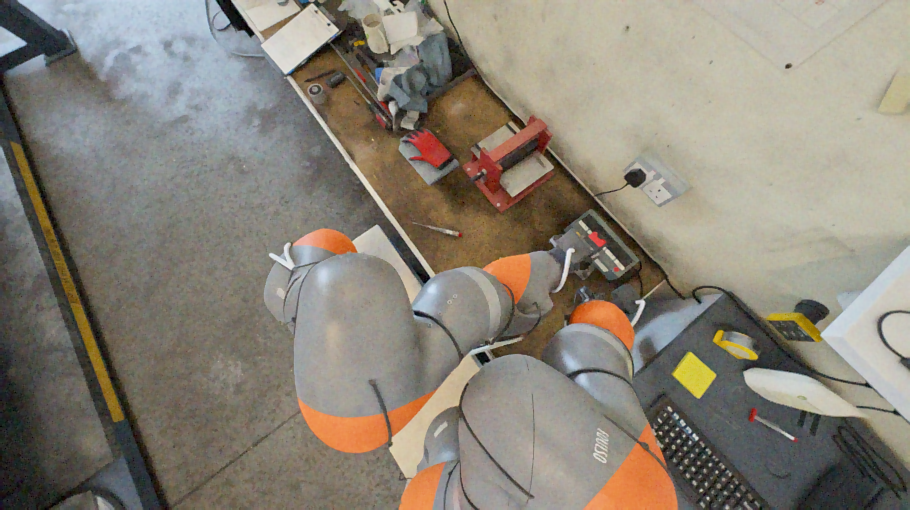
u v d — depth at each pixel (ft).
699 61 1.830
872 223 1.615
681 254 2.890
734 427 2.259
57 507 4.550
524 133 2.938
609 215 3.390
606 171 3.065
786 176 1.811
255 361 5.574
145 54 7.597
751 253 2.290
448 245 3.318
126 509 4.646
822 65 1.428
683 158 2.289
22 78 7.437
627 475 0.813
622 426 0.947
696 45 1.794
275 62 4.020
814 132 1.591
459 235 3.283
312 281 0.976
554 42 2.644
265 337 5.688
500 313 1.510
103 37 7.767
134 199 6.503
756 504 2.070
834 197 1.682
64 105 7.200
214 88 7.282
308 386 0.902
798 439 2.233
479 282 1.478
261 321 5.770
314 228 6.272
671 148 2.322
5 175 6.109
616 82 2.376
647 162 2.432
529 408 0.915
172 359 5.601
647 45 2.022
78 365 5.098
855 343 1.292
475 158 3.493
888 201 1.515
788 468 2.184
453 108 3.807
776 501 2.131
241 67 7.447
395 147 3.663
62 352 5.158
